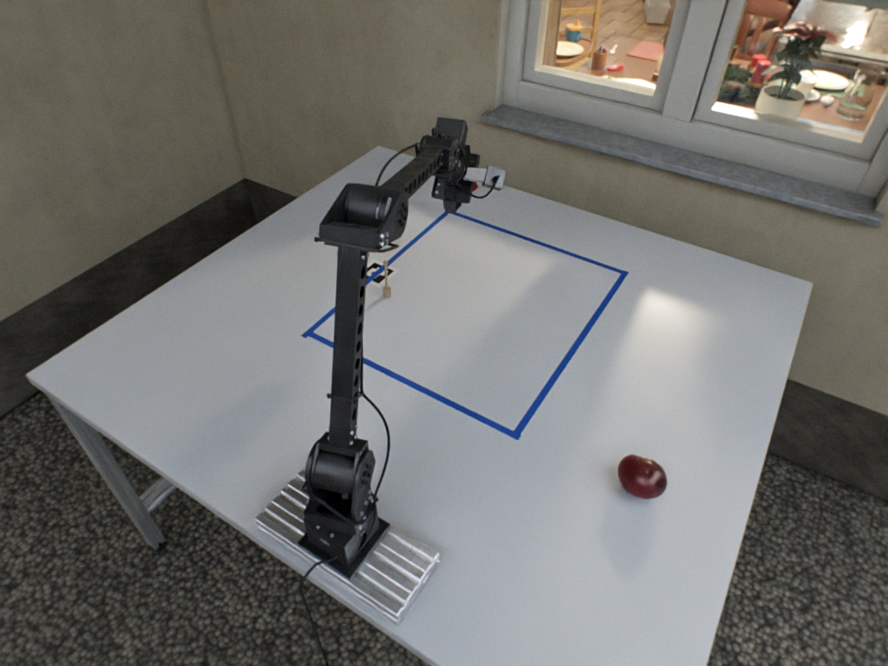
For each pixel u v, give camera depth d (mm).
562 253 1661
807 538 1906
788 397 1966
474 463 1158
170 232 2588
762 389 1301
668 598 971
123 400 1267
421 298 1516
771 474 2079
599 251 1669
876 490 1994
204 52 2409
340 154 2412
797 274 1714
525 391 1293
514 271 1600
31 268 2127
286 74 2313
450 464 1156
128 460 2104
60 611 1725
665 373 1334
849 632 1697
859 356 1757
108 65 2100
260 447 1182
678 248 1682
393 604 923
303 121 2414
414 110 2092
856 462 1972
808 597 1769
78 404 1258
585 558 1020
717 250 1800
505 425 1226
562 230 1743
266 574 1811
